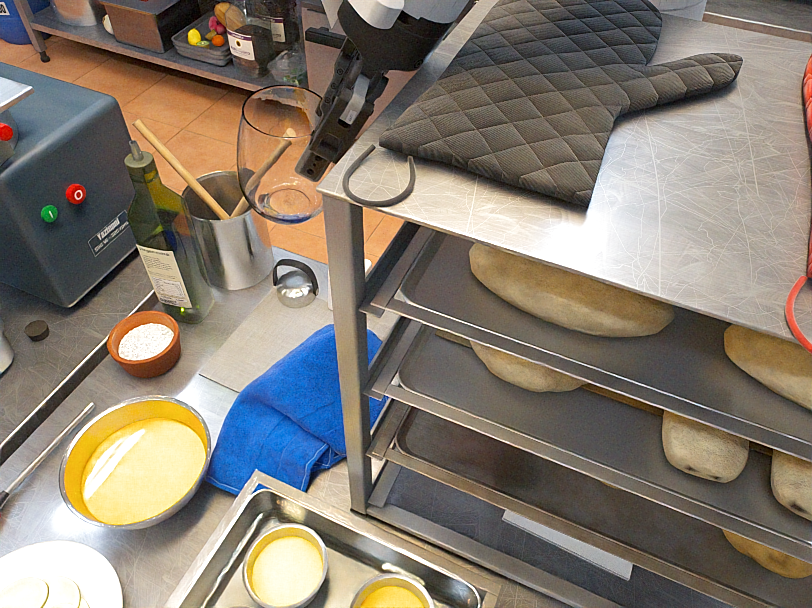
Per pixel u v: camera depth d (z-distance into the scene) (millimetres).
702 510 481
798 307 328
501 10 516
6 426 798
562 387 540
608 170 402
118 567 689
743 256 353
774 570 551
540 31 487
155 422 768
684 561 574
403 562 660
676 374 441
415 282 490
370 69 444
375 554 676
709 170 405
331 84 466
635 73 448
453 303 478
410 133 397
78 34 2852
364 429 593
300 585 648
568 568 702
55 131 794
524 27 492
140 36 2733
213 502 740
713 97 464
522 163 379
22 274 876
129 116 2790
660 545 583
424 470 615
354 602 621
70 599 650
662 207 379
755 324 320
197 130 2736
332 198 385
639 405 551
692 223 370
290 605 617
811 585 564
